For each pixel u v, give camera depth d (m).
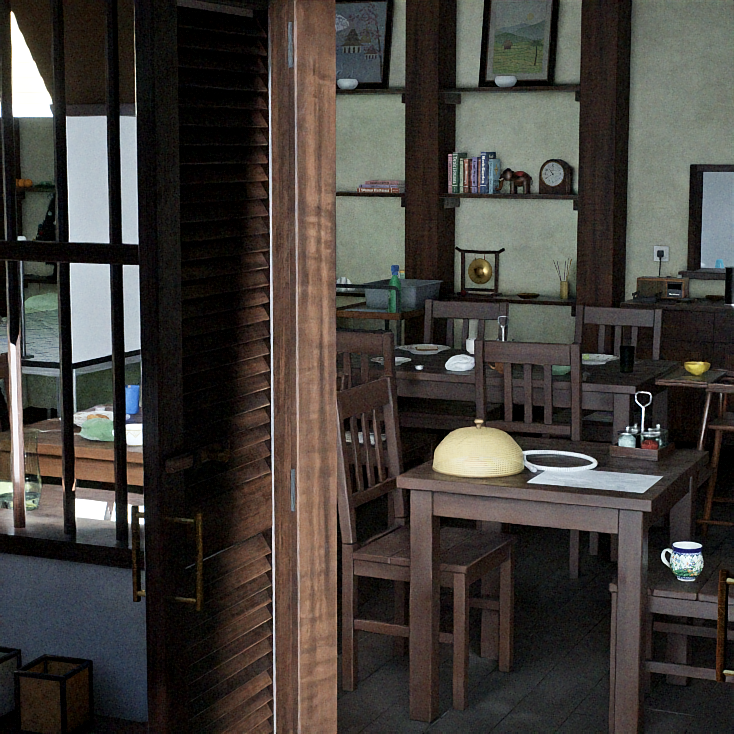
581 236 8.693
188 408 2.562
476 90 8.844
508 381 6.121
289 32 2.794
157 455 2.478
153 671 2.533
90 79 3.186
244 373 2.734
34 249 3.126
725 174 12.439
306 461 2.934
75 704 3.002
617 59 8.492
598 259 8.670
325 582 3.042
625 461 4.735
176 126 2.465
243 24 2.676
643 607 4.330
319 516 3.000
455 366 6.639
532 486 4.385
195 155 2.548
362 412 4.941
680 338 8.365
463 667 4.688
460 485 4.441
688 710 4.714
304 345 2.899
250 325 2.768
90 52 3.175
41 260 3.123
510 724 4.598
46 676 2.958
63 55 3.064
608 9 8.474
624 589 4.314
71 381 3.151
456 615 4.676
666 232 8.778
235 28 2.639
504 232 9.164
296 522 2.920
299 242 2.856
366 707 4.737
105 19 3.002
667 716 4.665
